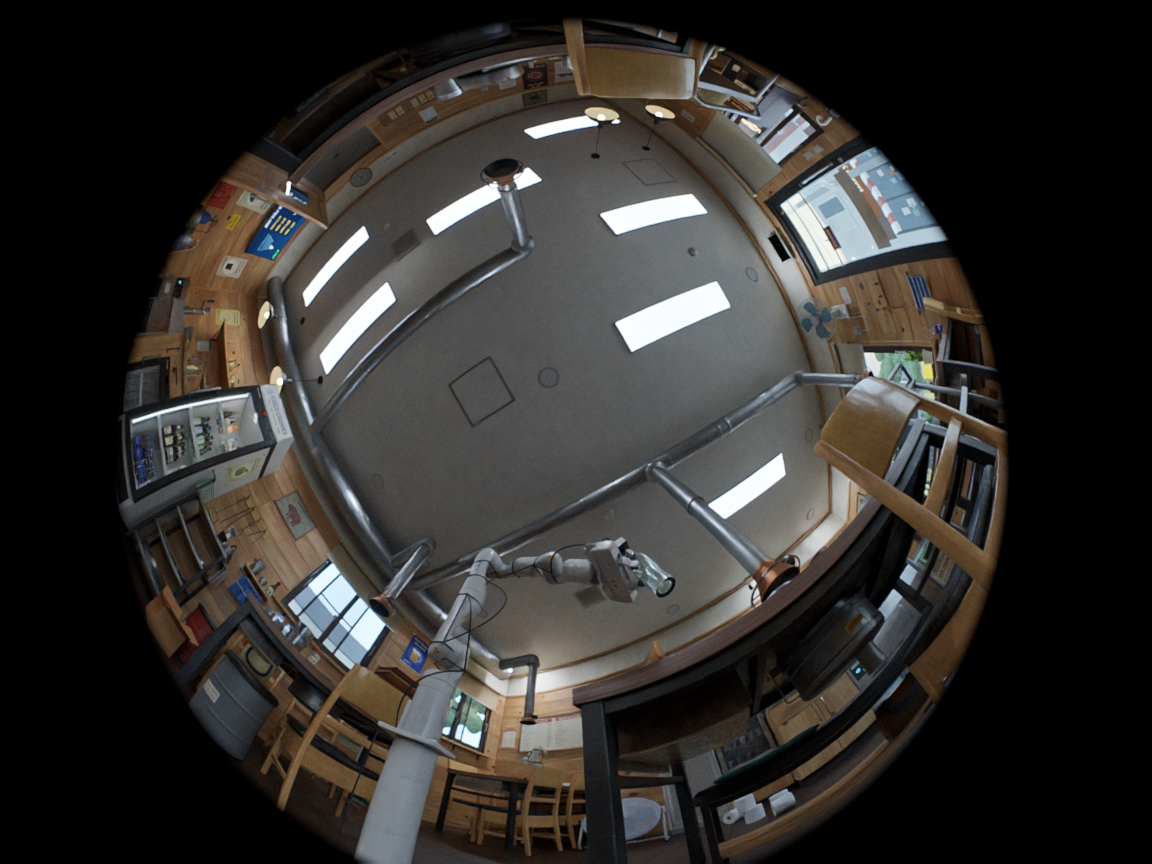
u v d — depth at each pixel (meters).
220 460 0.640
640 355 1.965
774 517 2.370
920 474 0.222
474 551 2.213
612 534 2.384
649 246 1.683
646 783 0.219
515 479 2.243
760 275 1.671
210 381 0.694
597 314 1.879
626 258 1.729
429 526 2.380
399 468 2.222
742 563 0.768
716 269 1.705
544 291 1.827
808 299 1.287
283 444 1.328
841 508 2.107
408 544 2.448
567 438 2.150
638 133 1.146
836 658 0.215
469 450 2.177
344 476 2.251
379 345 1.664
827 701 0.527
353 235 1.496
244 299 0.982
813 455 2.169
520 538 2.093
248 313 1.116
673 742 0.260
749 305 1.782
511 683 2.980
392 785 0.122
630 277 1.780
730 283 1.735
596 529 2.369
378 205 1.402
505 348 1.955
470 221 1.600
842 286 0.924
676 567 2.503
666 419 2.101
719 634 0.332
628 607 2.647
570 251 1.721
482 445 2.166
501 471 2.225
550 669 2.959
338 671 1.163
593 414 2.097
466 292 1.654
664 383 2.022
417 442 2.157
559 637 2.787
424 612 2.321
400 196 1.403
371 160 0.841
